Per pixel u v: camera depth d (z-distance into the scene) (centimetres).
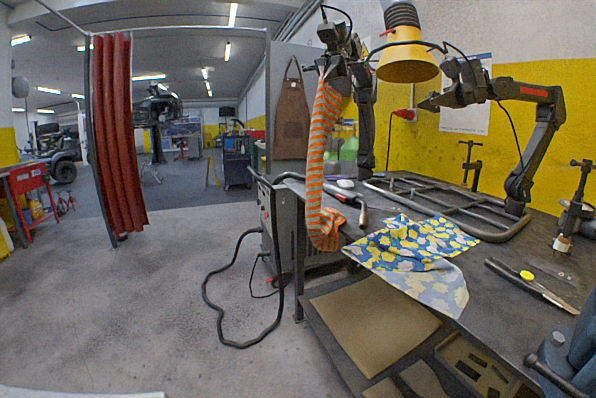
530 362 9.1
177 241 192.6
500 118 74.5
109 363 65.8
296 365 84.8
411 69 92.0
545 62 49.7
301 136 206.7
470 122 89.5
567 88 44.5
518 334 16.6
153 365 73.0
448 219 48.2
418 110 120.3
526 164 43.7
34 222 155.4
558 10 37.1
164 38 341.7
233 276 150.1
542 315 17.8
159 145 660.6
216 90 988.7
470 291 25.8
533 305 19.9
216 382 72.2
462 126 94.3
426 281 29.3
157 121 493.6
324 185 75.3
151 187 380.3
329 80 46.0
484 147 84.6
